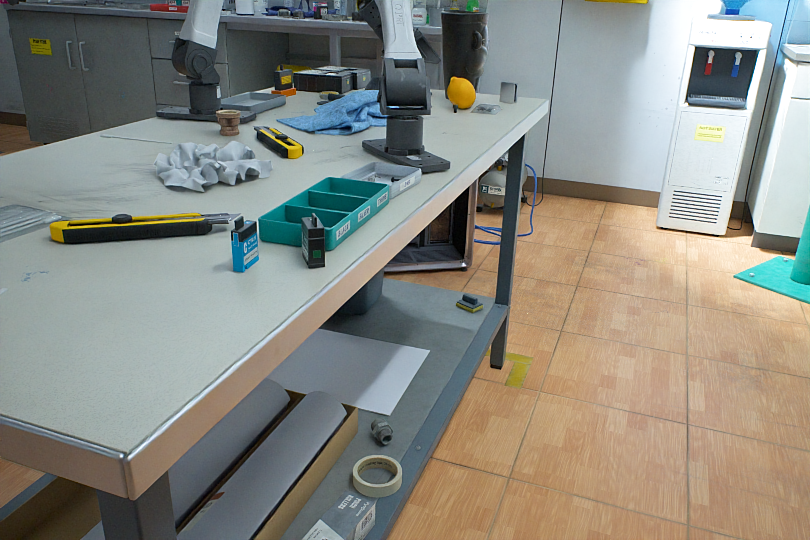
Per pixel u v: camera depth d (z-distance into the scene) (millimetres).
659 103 3449
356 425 1412
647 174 3592
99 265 732
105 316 627
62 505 1204
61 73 3889
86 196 949
